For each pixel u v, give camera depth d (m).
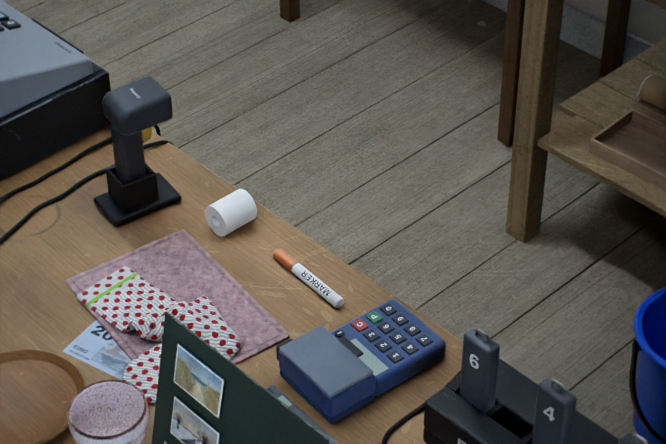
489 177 3.704
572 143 3.308
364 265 3.451
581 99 3.440
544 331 3.273
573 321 3.296
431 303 3.347
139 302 1.985
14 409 1.842
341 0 4.372
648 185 3.187
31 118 2.189
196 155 3.788
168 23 4.282
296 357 1.840
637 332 2.883
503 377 1.780
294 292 2.013
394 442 1.801
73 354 1.925
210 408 1.605
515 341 3.249
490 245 3.501
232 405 1.580
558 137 3.326
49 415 1.834
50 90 2.204
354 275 2.039
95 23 4.286
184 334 1.609
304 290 2.016
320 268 2.051
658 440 2.971
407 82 4.034
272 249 2.083
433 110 3.931
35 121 2.198
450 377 1.885
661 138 3.310
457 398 1.754
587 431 1.711
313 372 1.819
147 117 2.046
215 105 3.960
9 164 2.200
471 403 1.754
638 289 3.376
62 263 2.065
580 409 3.090
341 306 1.988
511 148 3.797
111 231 2.118
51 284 2.031
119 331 1.951
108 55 4.154
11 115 2.169
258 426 1.556
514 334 3.266
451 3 4.350
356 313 1.979
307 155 3.783
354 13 4.313
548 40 3.160
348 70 4.083
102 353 1.926
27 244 2.097
